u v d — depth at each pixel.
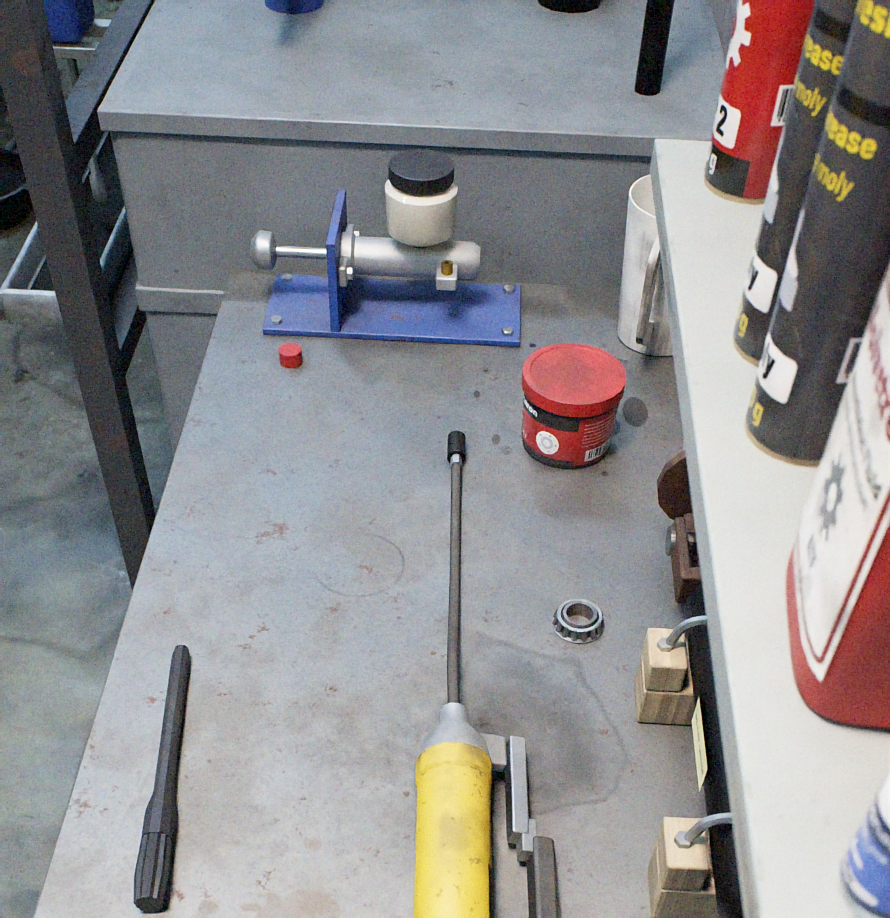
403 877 0.897
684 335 0.621
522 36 1.502
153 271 1.505
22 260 1.644
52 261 1.425
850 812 0.429
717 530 0.524
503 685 1.021
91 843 0.910
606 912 0.882
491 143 1.351
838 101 0.446
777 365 0.528
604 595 1.094
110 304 1.667
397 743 0.978
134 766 0.957
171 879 0.891
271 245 1.314
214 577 1.097
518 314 1.372
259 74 1.413
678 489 1.078
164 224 1.455
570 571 1.113
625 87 1.414
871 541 0.392
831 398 0.524
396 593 1.089
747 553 0.515
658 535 1.148
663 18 1.335
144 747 0.970
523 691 1.018
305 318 1.357
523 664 1.037
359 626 1.062
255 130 1.353
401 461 1.210
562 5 1.548
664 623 1.073
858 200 0.457
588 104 1.383
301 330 1.342
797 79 0.515
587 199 1.402
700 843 0.833
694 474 0.564
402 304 1.380
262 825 0.924
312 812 0.933
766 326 0.586
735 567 0.510
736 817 0.444
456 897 0.820
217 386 1.284
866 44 0.424
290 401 1.270
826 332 0.501
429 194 1.236
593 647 1.052
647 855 0.915
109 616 2.299
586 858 0.912
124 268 1.726
